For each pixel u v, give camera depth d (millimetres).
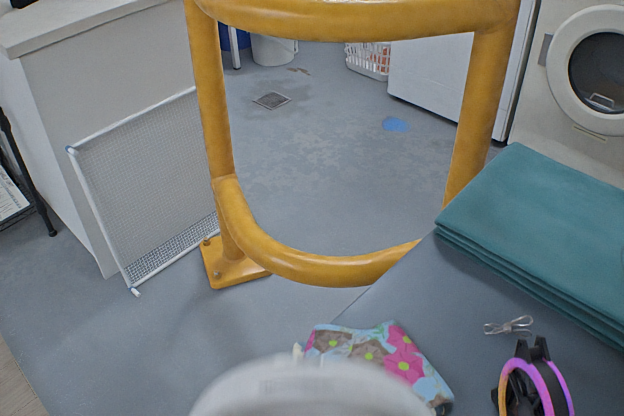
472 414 524
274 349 1509
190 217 1908
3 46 1111
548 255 651
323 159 2240
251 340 1535
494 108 1012
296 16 814
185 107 1645
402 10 807
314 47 3165
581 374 552
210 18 1189
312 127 2441
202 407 125
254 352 1502
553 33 1831
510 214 715
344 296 1661
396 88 2566
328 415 82
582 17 1681
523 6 1863
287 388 92
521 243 670
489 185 764
